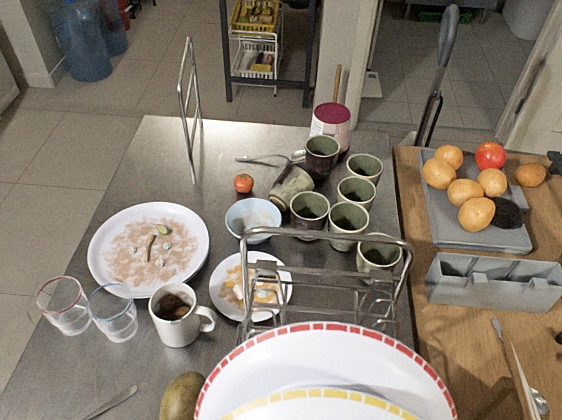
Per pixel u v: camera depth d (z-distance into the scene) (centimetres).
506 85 294.9
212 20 347.4
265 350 38.7
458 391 82.0
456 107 276.4
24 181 222.8
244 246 60.7
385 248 91.8
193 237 97.8
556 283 90.0
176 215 101.6
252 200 100.6
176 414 68.1
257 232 58.3
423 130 145.6
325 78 235.1
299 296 90.0
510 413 79.7
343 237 57.6
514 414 79.6
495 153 115.2
